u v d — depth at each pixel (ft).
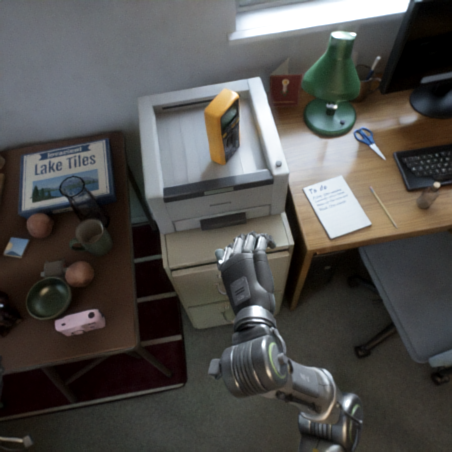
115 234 4.055
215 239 3.923
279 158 3.469
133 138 5.050
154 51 4.025
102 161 4.299
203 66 4.281
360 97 4.433
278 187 3.549
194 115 3.921
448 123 4.305
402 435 5.098
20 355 3.539
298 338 5.737
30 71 3.987
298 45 4.251
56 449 5.251
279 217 3.997
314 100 4.491
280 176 3.406
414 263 4.549
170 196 3.401
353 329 5.752
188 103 3.910
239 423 5.269
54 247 4.026
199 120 3.887
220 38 4.022
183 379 5.543
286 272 4.491
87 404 5.487
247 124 3.828
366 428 5.158
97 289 3.788
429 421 5.154
